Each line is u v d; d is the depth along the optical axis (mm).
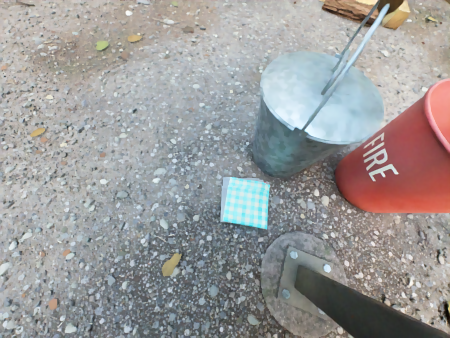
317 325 344
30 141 463
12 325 312
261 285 368
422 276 409
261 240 409
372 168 353
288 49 748
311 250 403
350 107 242
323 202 465
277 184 475
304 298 356
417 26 945
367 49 811
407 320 154
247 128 551
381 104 268
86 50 634
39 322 317
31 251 362
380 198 366
